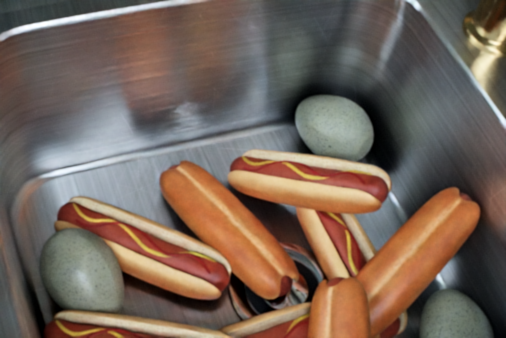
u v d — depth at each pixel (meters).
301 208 0.631
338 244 0.609
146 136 0.656
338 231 0.614
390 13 0.627
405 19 0.619
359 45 0.662
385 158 0.686
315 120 0.663
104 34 0.553
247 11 0.593
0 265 0.403
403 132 0.654
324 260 0.605
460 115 0.579
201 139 0.687
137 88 0.609
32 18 0.525
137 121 0.638
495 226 0.560
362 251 0.617
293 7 0.609
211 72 0.629
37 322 0.551
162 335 0.515
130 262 0.573
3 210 0.536
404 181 0.665
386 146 0.682
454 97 0.582
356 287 0.532
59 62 0.555
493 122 0.544
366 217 0.665
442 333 0.546
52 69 0.557
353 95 0.700
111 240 0.581
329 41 0.657
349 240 0.609
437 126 0.608
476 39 0.579
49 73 0.559
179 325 0.511
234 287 0.601
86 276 0.527
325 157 0.621
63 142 0.620
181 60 0.605
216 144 0.690
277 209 0.656
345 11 0.635
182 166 0.634
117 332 0.510
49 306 0.566
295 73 0.672
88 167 0.651
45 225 0.609
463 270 0.605
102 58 0.570
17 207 0.614
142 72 0.598
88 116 0.610
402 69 0.639
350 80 0.690
